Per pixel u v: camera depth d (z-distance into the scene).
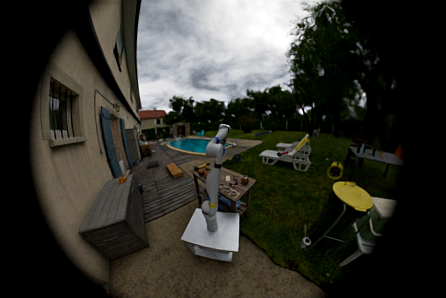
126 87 3.273
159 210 1.225
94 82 0.717
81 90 0.448
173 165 2.891
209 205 0.522
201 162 3.454
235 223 0.637
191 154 4.559
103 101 1.174
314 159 2.419
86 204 0.380
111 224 0.373
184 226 0.995
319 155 2.642
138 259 0.399
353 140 3.564
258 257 0.528
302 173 1.874
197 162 3.474
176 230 0.914
